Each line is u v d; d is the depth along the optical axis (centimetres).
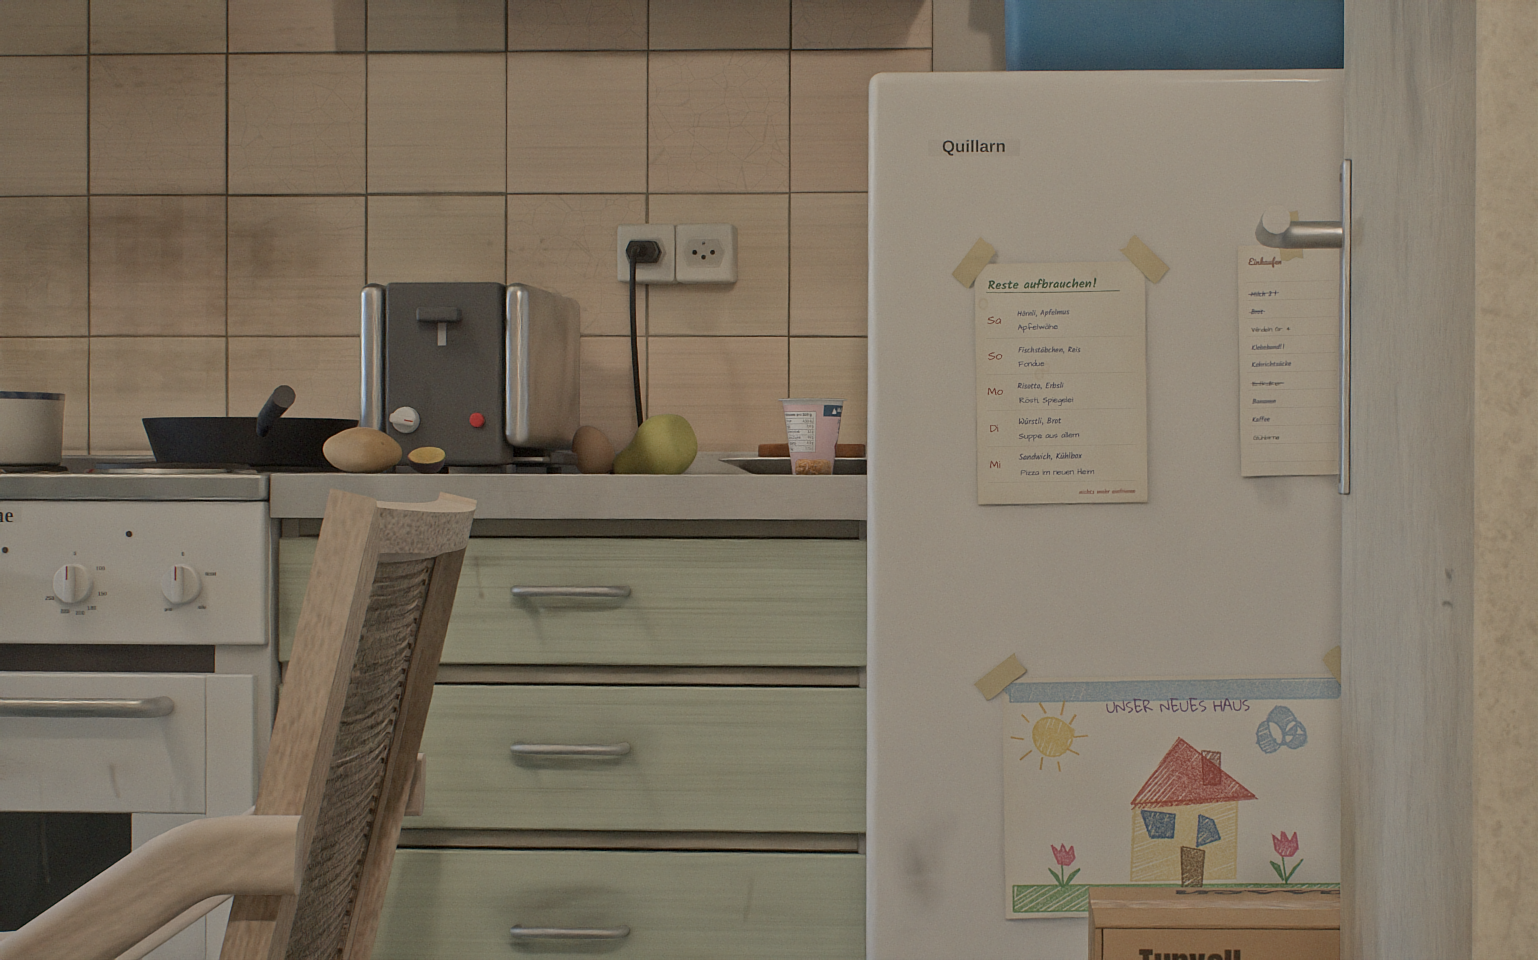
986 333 304.3
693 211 372.0
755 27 371.3
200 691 312.2
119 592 315.2
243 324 376.2
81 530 315.4
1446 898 150.1
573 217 373.1
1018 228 304.2
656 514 312.4
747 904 314.1
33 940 207.6
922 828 305.5
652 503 312.5
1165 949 227.3
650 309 372.5
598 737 315.0
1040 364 303.9
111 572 315.2
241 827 208.0
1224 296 302.8
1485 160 138.8
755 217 371.5
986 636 304.8
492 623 315.7
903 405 305.2
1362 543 201.7
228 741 312.1
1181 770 303.3
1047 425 303.9
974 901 305.1
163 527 314.8
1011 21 311.9
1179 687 303.3
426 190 374.4
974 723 305.0
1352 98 211.7
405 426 339.1
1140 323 303.2
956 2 370.1
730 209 371.7
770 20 371.2
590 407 373.1
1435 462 156.0
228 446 349.2
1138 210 303.4
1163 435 303.4
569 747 311.8
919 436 305.1
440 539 232.3
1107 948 227.4
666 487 312.4
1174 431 303.3
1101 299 303.4
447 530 234.6
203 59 376.2
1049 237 304.0
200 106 376.3
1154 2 309.6
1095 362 303.5
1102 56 310.1
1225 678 302.9
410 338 340.2
